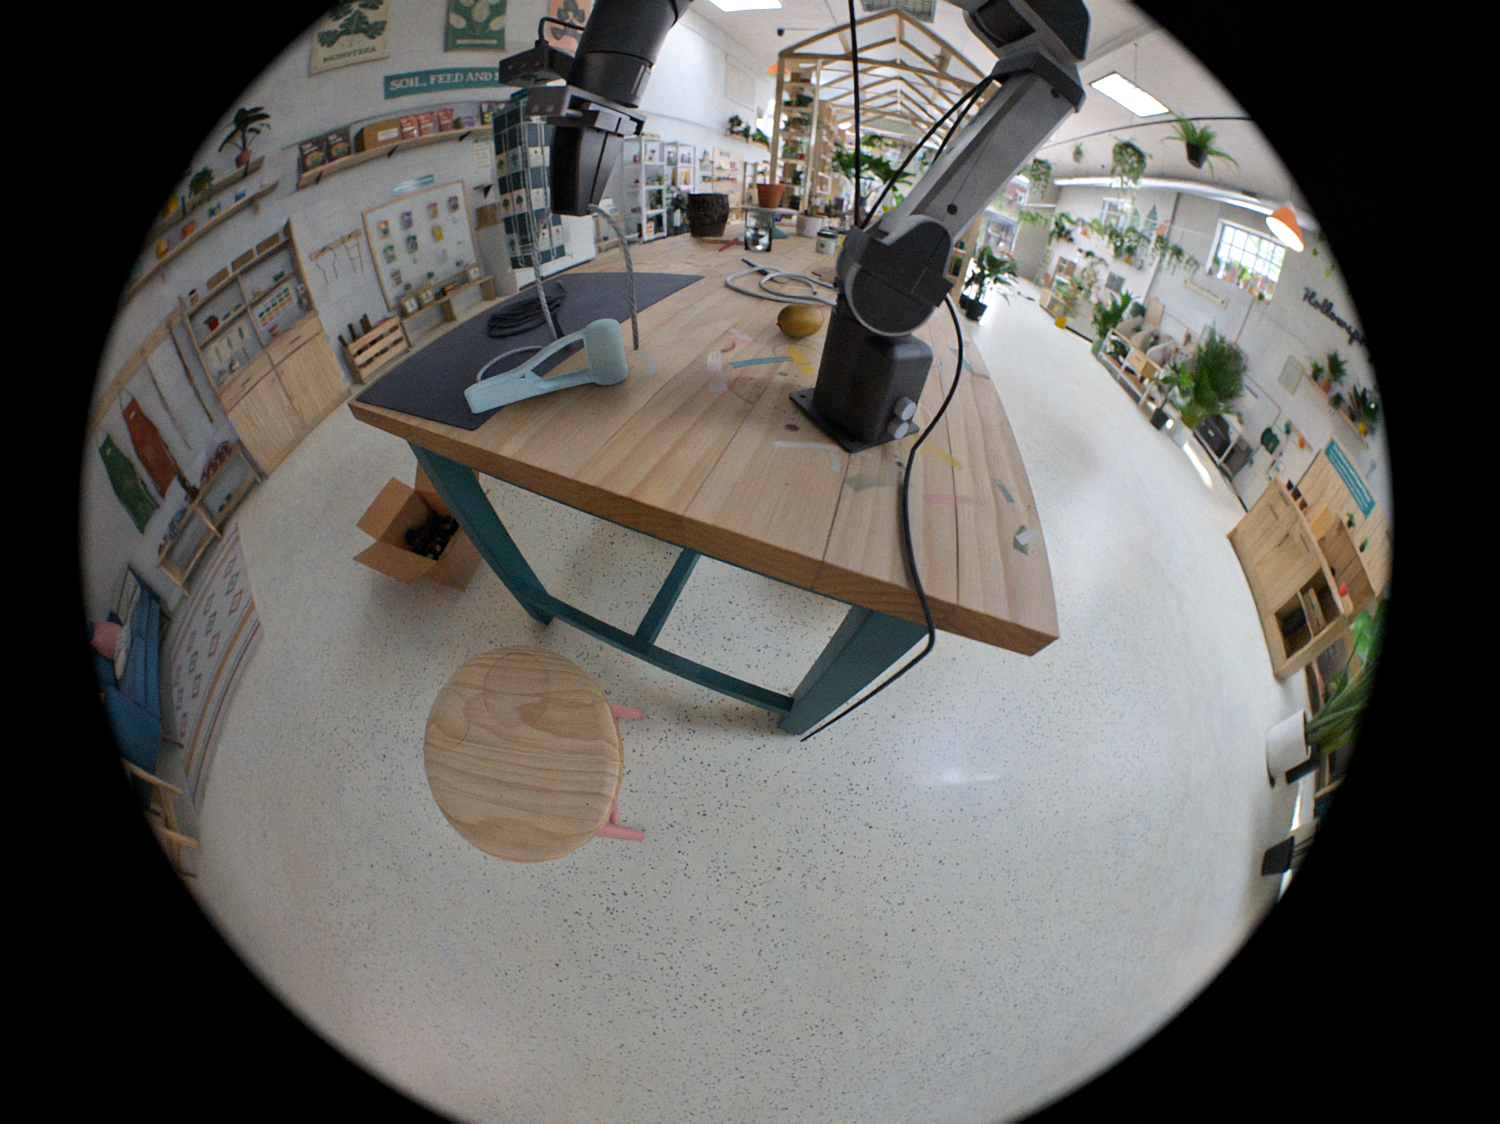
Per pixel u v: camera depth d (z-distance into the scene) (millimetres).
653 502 241
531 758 372
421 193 1711
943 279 182
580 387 335
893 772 744
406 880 408
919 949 423
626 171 4013
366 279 1734
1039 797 640
